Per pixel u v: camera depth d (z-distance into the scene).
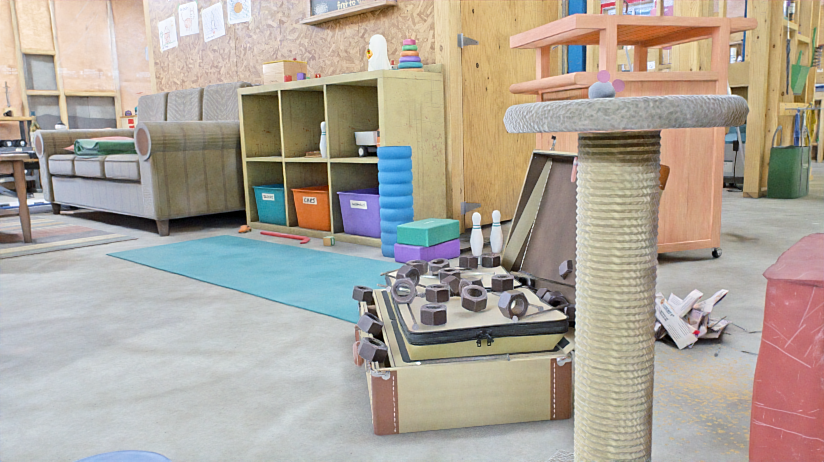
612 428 0.689
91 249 2.965
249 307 1.865
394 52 3.114
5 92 6.403
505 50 3.198
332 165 2.945
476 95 3.057
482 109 3.101
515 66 3.274
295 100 3.199
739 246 2.538
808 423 0.482
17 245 3.118
